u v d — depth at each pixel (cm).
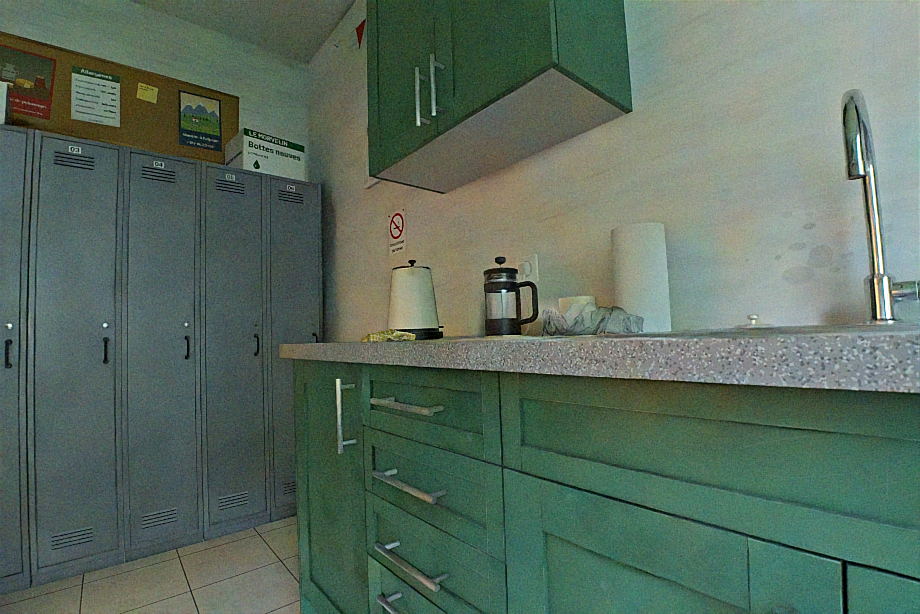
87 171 172.2
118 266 177.6
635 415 47.8
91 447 167.8
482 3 104.5
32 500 154.8
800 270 81.6
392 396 87.7
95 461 168.3
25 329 157.0
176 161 194.0
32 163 161.2
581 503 52.2
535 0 90.4
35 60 193.0
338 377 105.9
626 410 48.6
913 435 30.1
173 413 187.4
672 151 100.8
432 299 127.3
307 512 122.4
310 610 127.8
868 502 32.5
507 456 61.8
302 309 228.7
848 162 55.9
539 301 131.8
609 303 113.6
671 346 40.1
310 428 122.3
